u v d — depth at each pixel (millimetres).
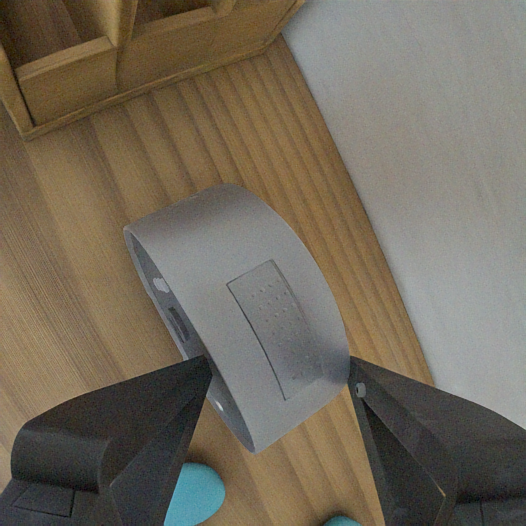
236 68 213
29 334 173
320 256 232
